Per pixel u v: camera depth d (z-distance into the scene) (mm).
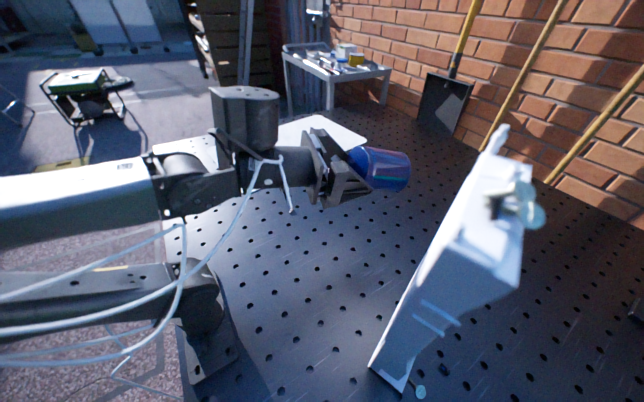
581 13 731
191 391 349
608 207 821
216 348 383
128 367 932
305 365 378
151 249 1354
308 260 527
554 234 610
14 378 895
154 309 291
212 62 3013
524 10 844
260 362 379
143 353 969
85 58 4756
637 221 772
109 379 902
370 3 1443
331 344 402
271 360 391
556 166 910
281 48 2864
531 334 424
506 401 352
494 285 137
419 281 179
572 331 431
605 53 716
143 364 941
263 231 586
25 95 3111
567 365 390
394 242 573
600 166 808
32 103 2915
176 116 2762
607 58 718
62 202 181
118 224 214
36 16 6667
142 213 223
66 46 5590
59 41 6037
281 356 386
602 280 513
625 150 746
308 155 319
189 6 4139
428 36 1188
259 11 2882
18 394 861
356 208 660
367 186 357
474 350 402
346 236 583
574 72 786
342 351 394
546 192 745
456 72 1082
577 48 763
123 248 1353
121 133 2401
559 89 831
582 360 396
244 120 250
